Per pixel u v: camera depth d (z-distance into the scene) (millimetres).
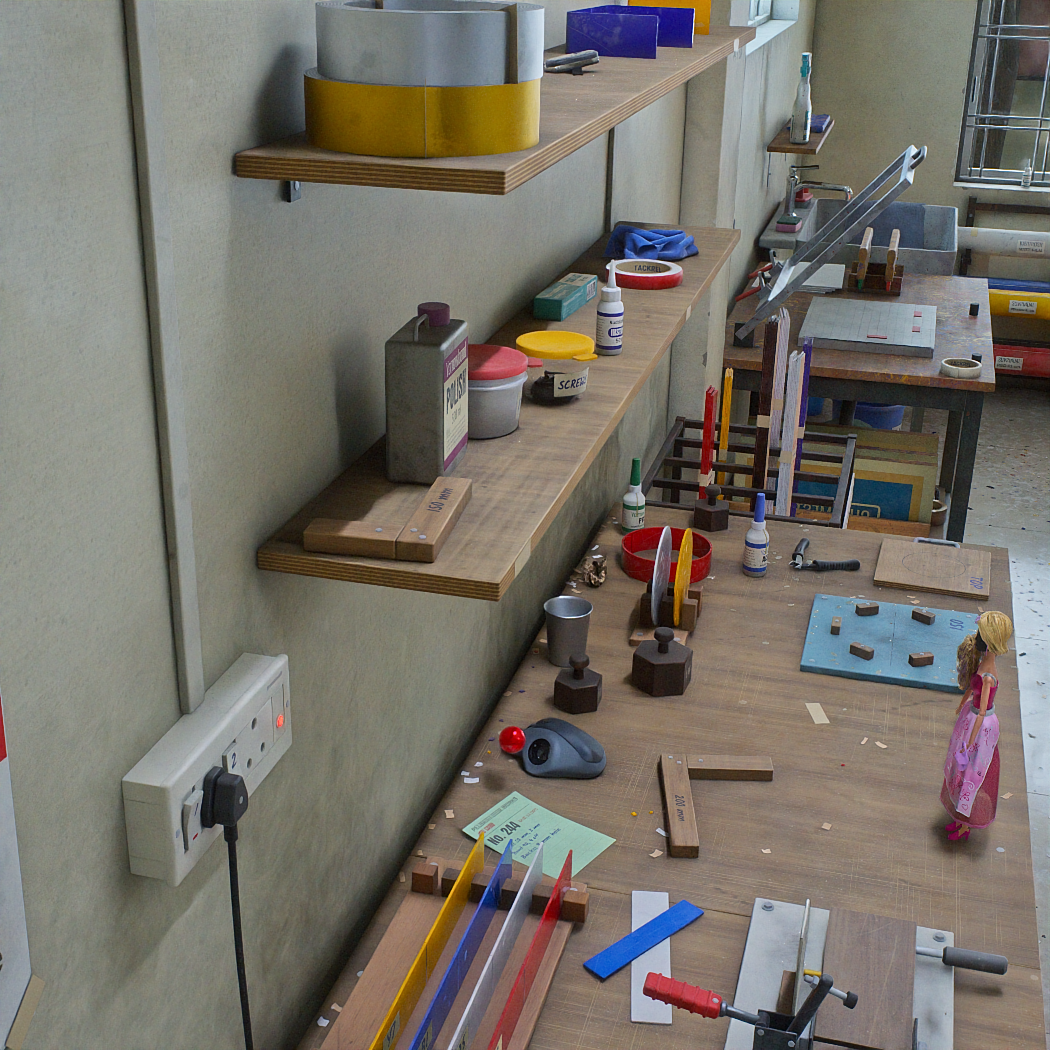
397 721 1656
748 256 4550
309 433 1306
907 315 3925
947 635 2227
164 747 1085
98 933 1041
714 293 3247
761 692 2080
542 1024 1456
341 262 1331
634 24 1815
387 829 1668
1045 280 5961
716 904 1636
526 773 1875
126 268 969
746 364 3611
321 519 1235
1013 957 1562
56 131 873
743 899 1645
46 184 869
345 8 1092
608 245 2234
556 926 1577
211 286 1090
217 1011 1262
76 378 926
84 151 904
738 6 3069
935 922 1614
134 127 955
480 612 1949
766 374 2821
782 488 2769
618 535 2588
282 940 1391
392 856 1699
